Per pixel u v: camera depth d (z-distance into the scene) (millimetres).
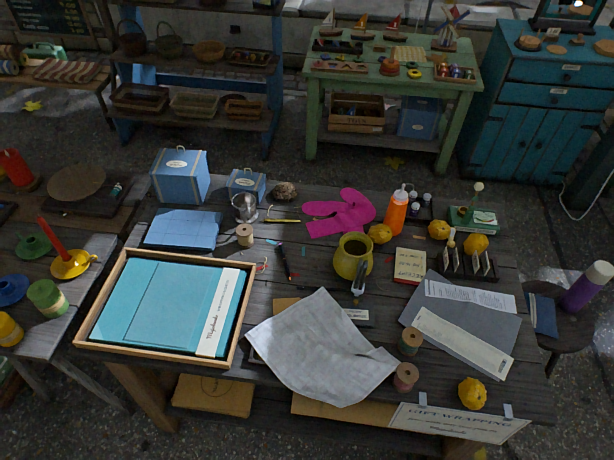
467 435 1068
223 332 1051
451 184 2663
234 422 1451
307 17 3321
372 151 2877
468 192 2616
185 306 1098
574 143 2367
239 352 1035
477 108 2510
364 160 2810
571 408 1738
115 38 2823
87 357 1032
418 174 2723
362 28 2511
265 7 2526
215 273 1172
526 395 976
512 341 1053
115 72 2894
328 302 1121
